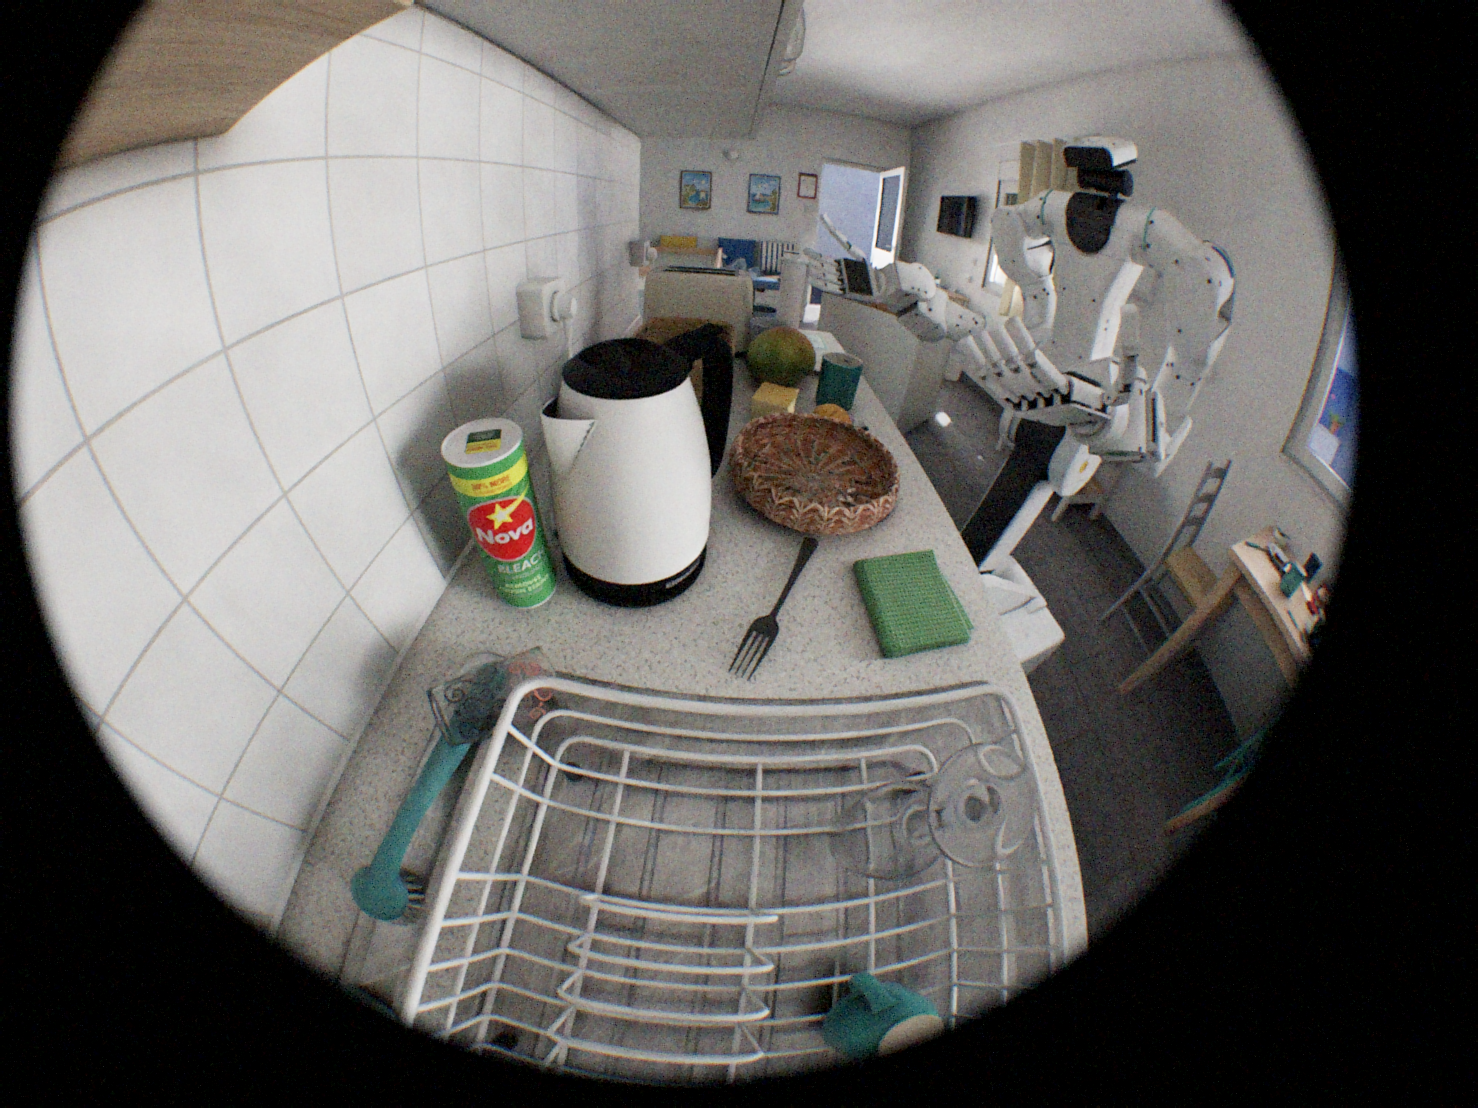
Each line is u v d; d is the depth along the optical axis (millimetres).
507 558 299
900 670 278
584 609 344
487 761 127
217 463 115
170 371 83
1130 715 525
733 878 138
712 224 5023
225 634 99
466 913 85
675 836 168
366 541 240
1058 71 1269
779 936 92
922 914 82
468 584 351
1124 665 715
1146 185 971
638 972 69
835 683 275
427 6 178
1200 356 236
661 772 213
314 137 143
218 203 93
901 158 4213
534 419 562
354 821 114
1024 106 1861
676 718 251
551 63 379
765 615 333
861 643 309
